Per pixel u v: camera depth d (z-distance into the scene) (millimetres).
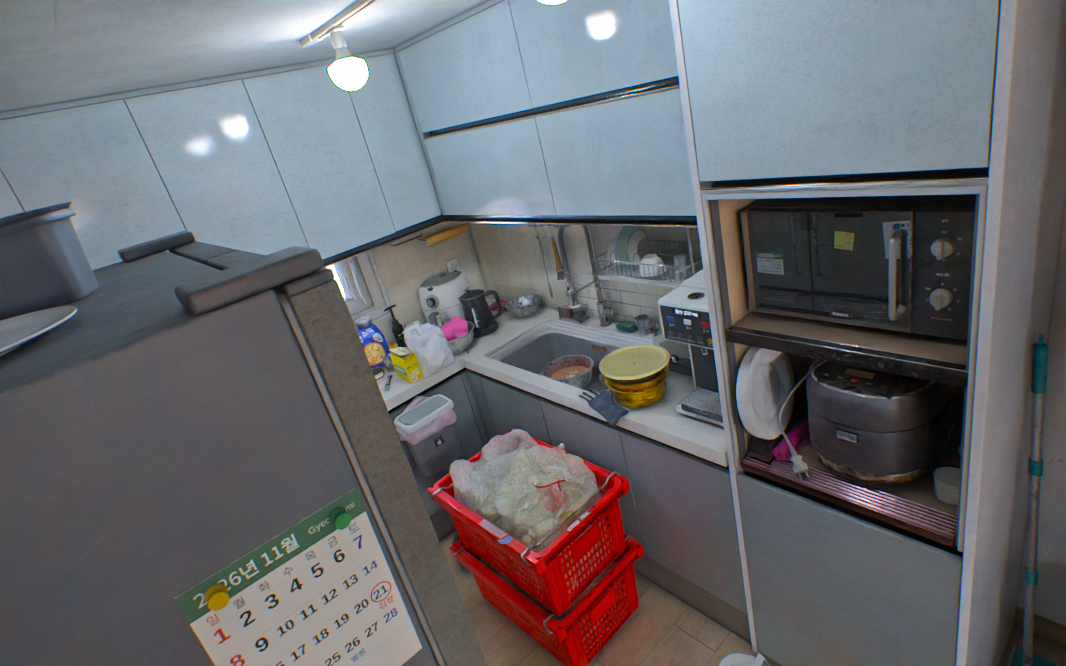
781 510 1593
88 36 1227
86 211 1952
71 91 1746
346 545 709
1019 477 1473
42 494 508
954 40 892
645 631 2141
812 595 1642
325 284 647
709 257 1417
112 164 1980
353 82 1713
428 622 815
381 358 2837
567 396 2167
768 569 1737
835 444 1419
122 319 647
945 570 1289
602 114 1823
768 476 1578
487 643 2253
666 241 2257
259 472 628
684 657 2013
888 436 1324
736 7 1117
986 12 851
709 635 2067
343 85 1719
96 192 1962
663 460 1902
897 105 985
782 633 1814
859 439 1361
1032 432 1382
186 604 598
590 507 1919
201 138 2140
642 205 1856
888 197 1241
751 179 1292
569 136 1972
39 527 510
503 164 2315
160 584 580
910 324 1223
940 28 899
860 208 1223
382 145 2602
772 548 1685
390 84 2585
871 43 975
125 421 541
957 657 1359
